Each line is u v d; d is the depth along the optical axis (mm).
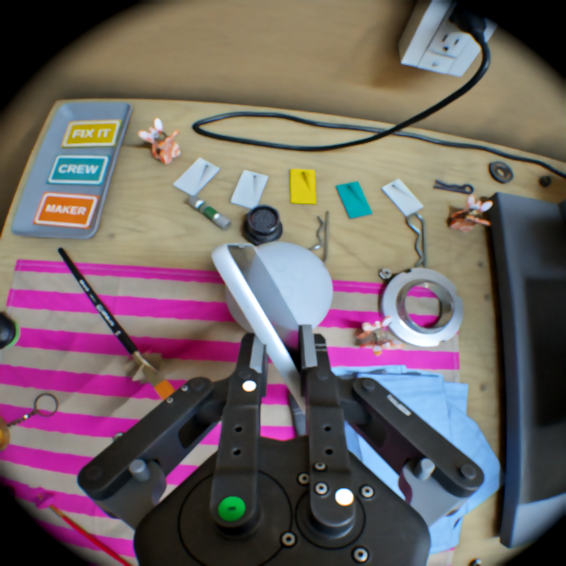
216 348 311
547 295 335
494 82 328
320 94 376
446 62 279
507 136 418
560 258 349
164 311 313
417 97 369
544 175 424
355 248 356
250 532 76
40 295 301
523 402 301
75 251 317
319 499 78
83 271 312
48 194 322
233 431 99
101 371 292
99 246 321
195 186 347
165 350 305
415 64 287
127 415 286
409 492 95
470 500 302
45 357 288
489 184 403
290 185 362
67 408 280
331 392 122
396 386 305
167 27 280
